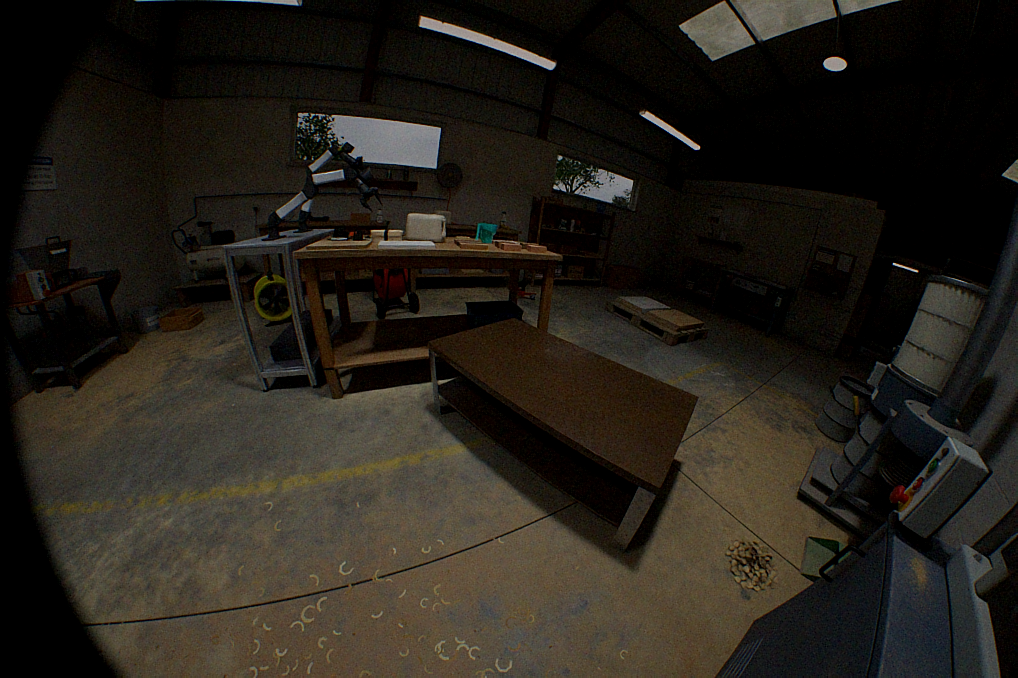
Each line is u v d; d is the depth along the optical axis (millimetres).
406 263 1237
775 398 2144
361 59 2008
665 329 2963
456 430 1277
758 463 1370
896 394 833
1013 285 344
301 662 266
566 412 938
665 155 5456
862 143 3953
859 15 1502
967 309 575
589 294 4446
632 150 4897
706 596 694
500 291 3751
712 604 665
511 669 443
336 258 1014
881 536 323
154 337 914
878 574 253
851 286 3427
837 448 1530
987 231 4019
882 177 5126
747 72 3275
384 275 2366
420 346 1562
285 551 493
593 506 874
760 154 6177
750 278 4118
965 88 867
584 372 1222
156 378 691
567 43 2997
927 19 1050
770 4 1883
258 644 239
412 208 3116
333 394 1194
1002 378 529
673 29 2705
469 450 1180
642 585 733
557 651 510
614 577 754
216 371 991
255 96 1385
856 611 233
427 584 604
